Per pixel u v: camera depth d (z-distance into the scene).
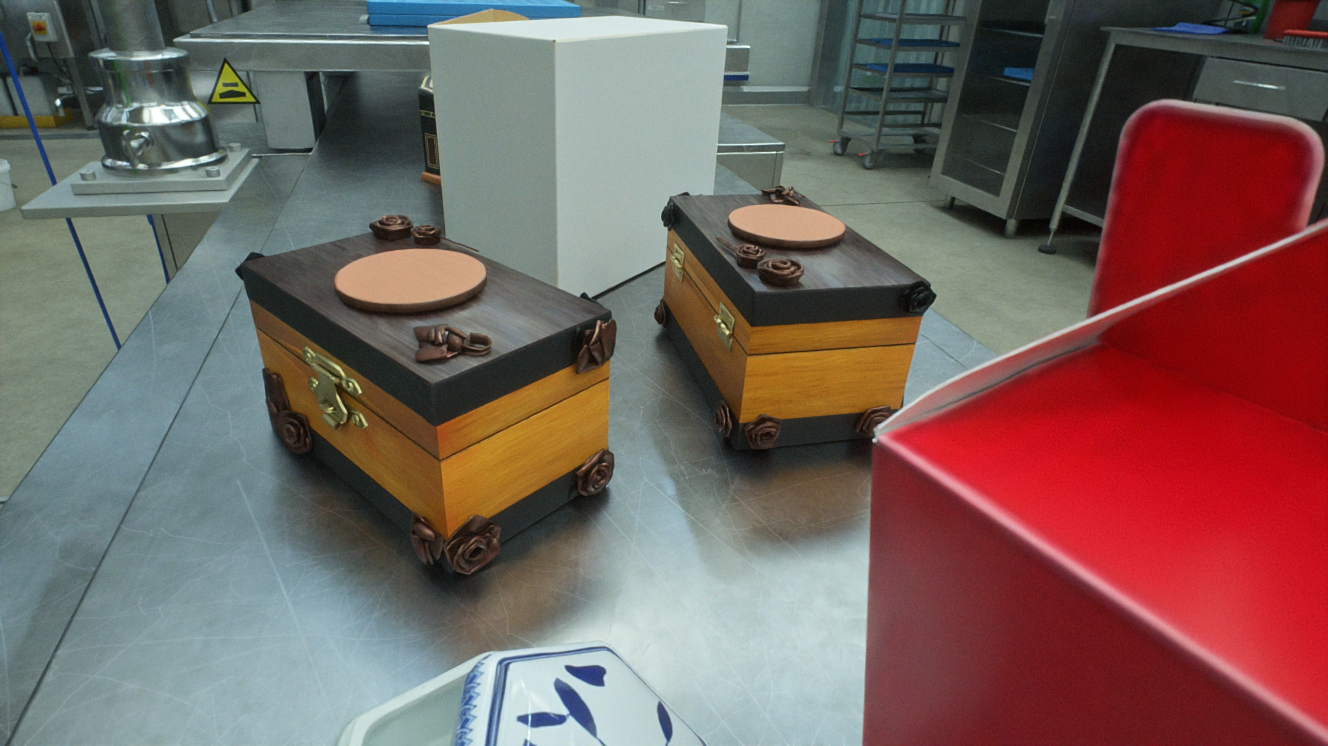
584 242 0.464
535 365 0.262
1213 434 0.110
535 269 0.462
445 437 0.243
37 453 1.727
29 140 4.395
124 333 2.271
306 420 0.318
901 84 6.726
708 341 0.373
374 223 0.341
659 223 0.531
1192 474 0.103
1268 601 0.085
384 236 0.342
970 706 0.112
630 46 0.443
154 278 2.652
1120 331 0.132
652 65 0.467
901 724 0.128
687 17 5.264
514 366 0.254
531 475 0.283
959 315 2.612
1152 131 0.121
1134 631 0.085
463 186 0.473
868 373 0.337
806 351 0.325
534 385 0.266
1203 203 0.117
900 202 3.867
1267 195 0.110
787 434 0.344
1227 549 0.092
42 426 1.823
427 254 0.313
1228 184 0.114
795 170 4.402
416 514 0.262
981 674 0.108
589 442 0.303
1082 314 2.658
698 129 0.536
